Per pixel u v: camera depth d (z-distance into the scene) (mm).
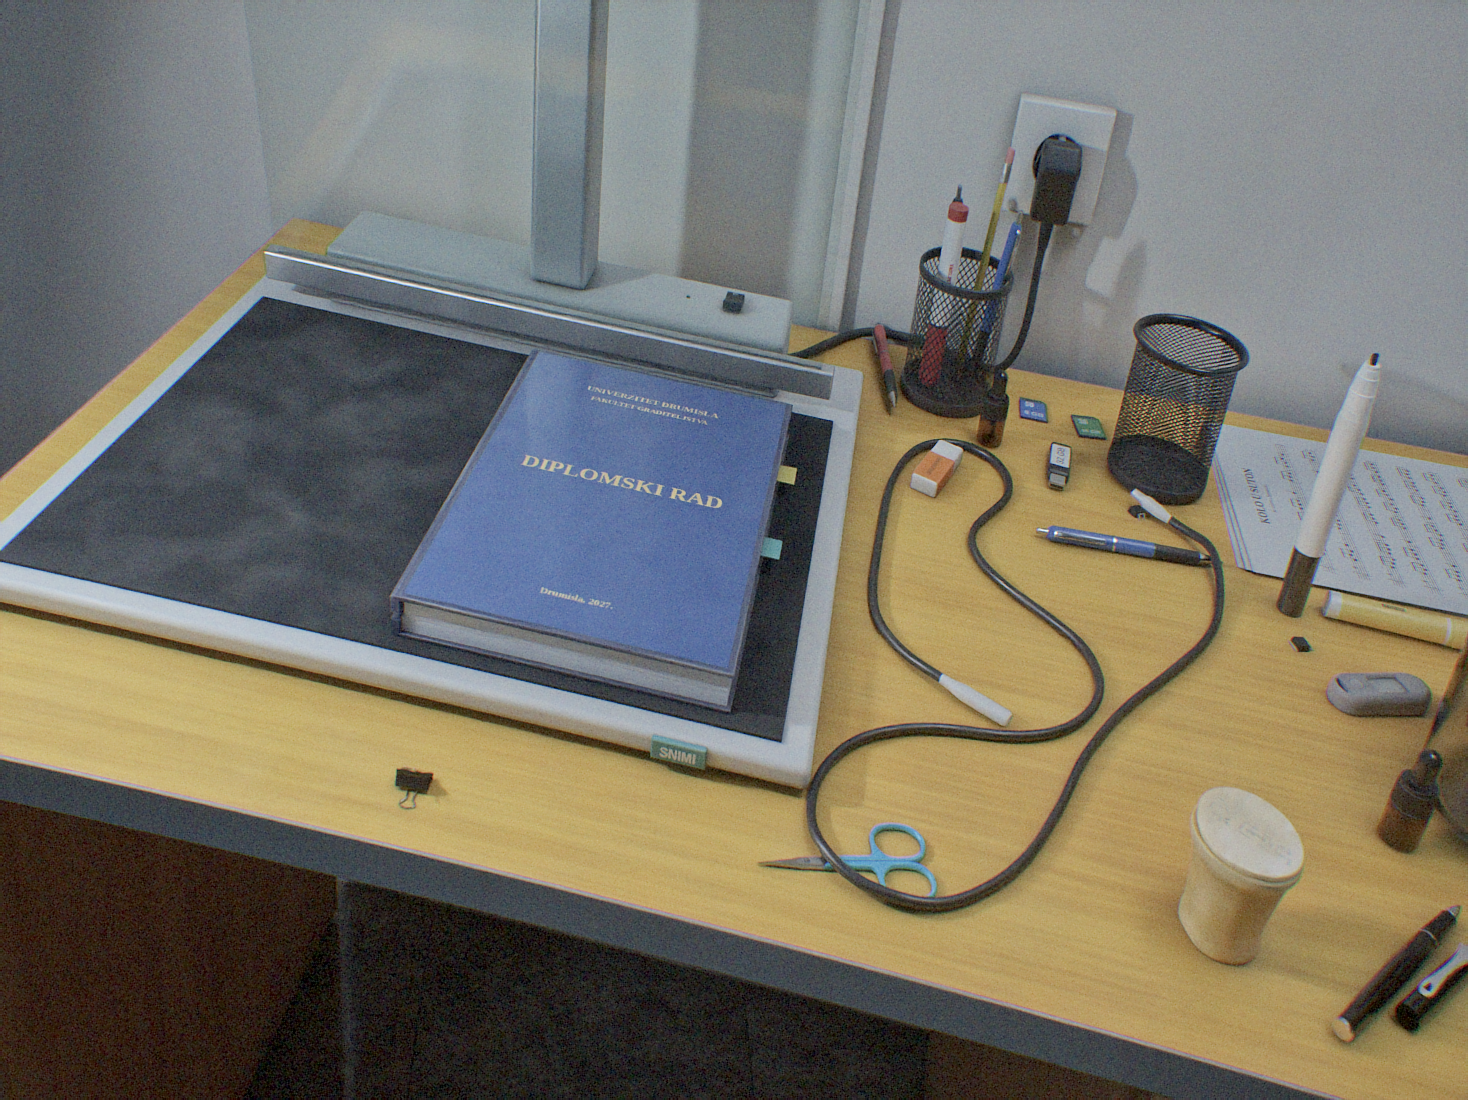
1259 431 1182
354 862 718
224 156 1303
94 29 1273
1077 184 1154
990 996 681
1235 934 708
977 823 774
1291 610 970
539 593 808
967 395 1173
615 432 964
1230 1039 681
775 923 699
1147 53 1115
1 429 1489
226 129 1291
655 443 959
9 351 1444
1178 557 1005
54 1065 1060
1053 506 1053
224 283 1174
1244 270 1175
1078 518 1043
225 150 1300
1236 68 1109
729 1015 1608
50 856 1006
